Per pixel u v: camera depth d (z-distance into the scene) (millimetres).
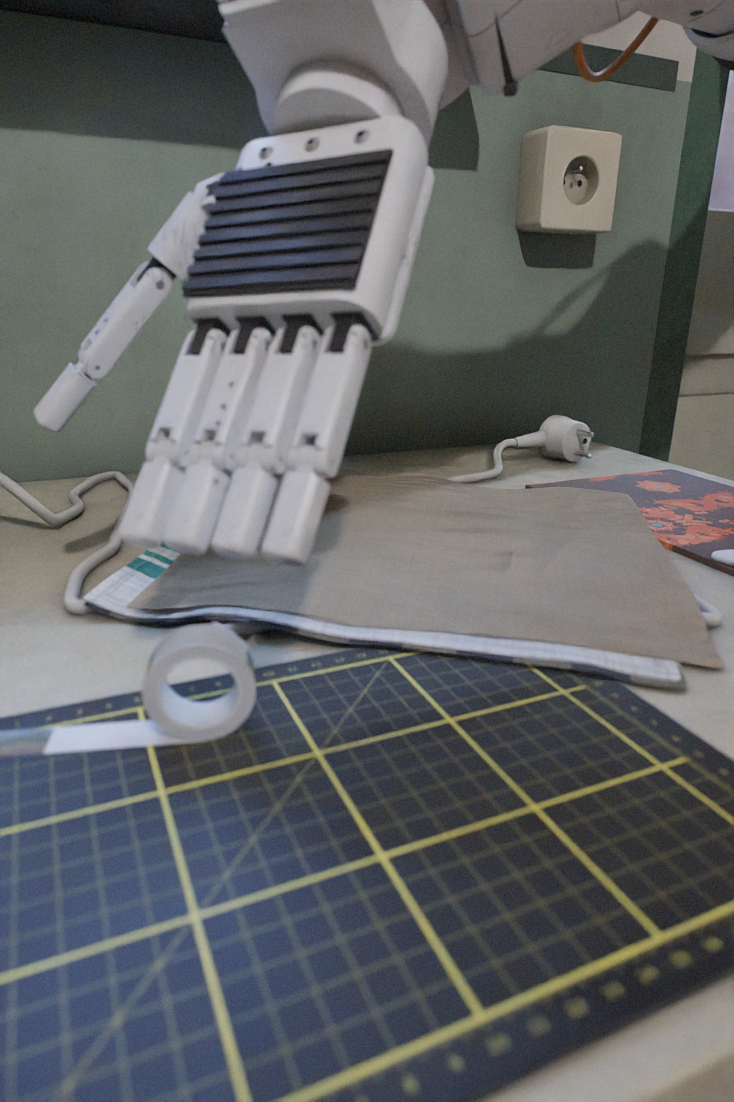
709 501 531
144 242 552
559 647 304
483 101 625
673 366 808
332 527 435
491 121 633
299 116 278
